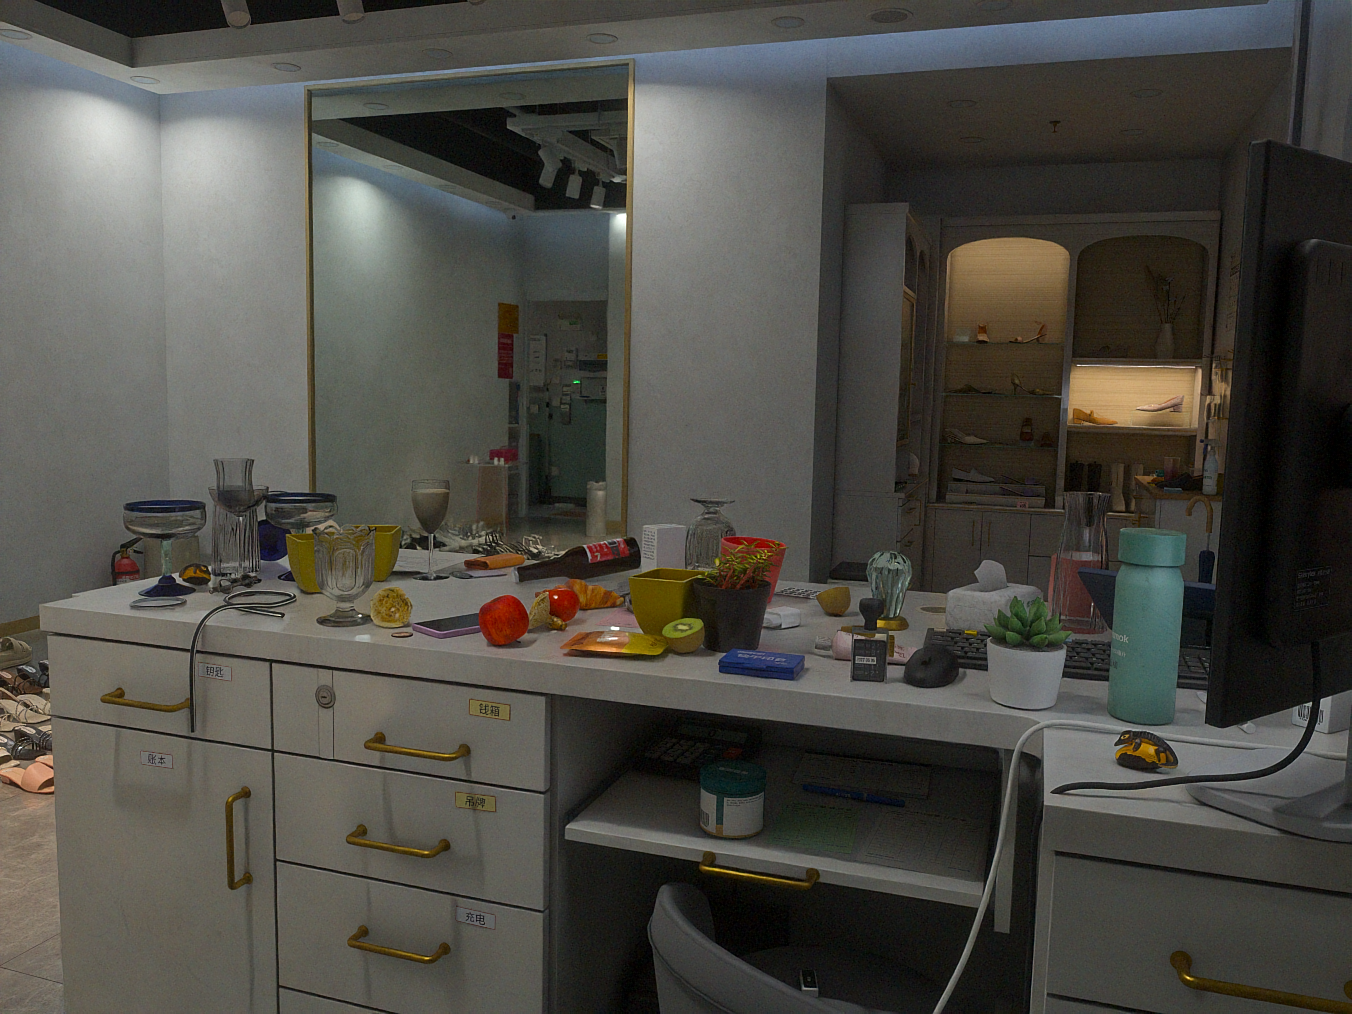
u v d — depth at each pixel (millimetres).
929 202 6543
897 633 1549
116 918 1622
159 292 5877
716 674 1304
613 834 1351
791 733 1697
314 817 1484
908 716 1204
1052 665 1169
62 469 5352
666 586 1438
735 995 1117
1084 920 912
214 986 1572
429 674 1400
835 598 1637
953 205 6500
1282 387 828
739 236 4848
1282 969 866
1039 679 1169
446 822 1415
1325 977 856
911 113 5220
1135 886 896
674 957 1188
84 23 4882
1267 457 842
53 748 1630
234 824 1531
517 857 1386
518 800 1377
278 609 1612
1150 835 887
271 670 1488
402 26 4668
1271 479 839
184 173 5789
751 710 1263
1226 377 5358
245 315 5748
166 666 1543
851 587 1906
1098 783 929
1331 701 1114
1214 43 4173
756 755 1654
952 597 1564
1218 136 5517
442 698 1399
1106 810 900
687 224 4920
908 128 5518
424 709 1410
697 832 1362
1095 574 1447
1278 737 1106
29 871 2691
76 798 1624
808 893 1981
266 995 1542
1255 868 863
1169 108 5011
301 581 1725
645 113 4934
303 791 1486
